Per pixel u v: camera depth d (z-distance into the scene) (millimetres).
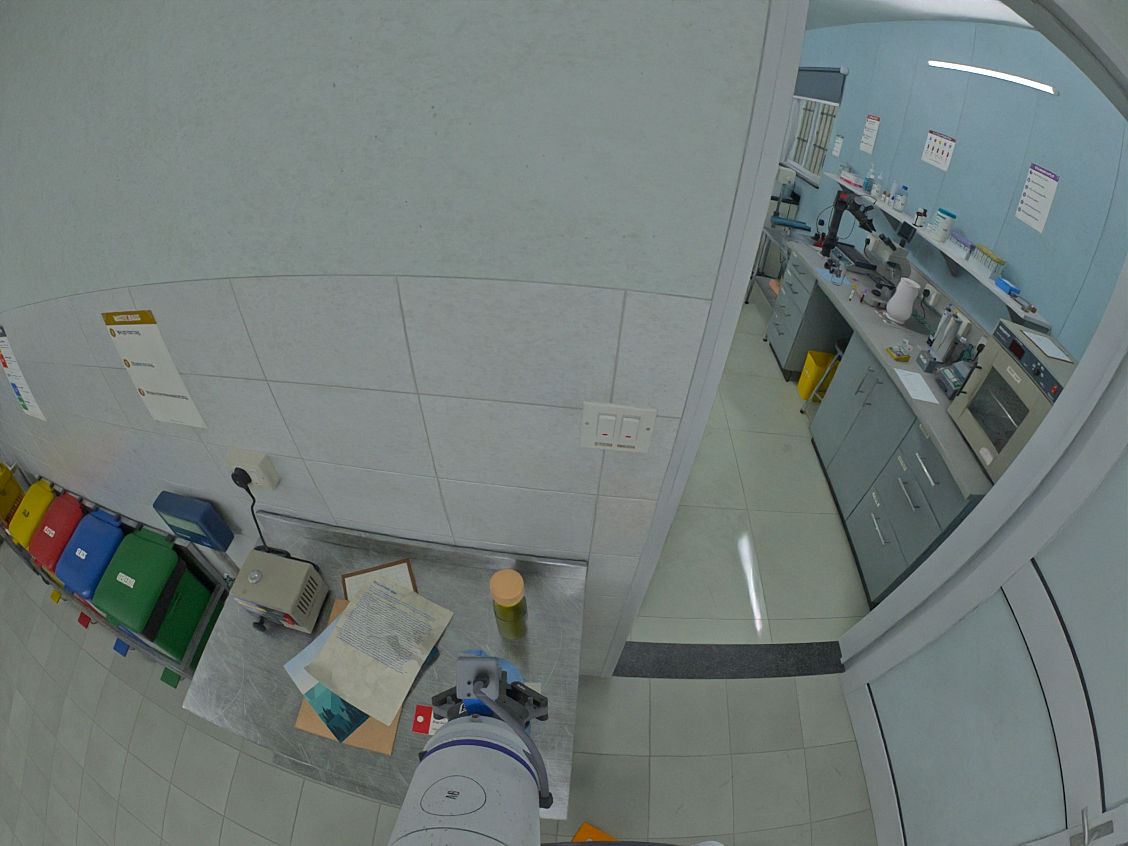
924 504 1455
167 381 700
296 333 616
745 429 2645
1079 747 400
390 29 350
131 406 765
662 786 1244
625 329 584
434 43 364
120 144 381
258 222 499
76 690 946
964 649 943
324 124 419
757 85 373
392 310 584
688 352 601
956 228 1861
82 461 990
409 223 506
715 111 401
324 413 725
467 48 370
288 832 935
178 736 1055
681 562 1947
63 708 827
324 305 581
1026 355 1062
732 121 406
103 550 1047
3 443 1125
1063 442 723
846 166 2869
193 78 347
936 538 1357
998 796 595
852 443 2043
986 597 895
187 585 1182
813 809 1137
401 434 745
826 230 3434
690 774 1275
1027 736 602
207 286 559
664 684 1532
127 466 945
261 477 815
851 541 2025
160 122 377
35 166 334
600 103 407
